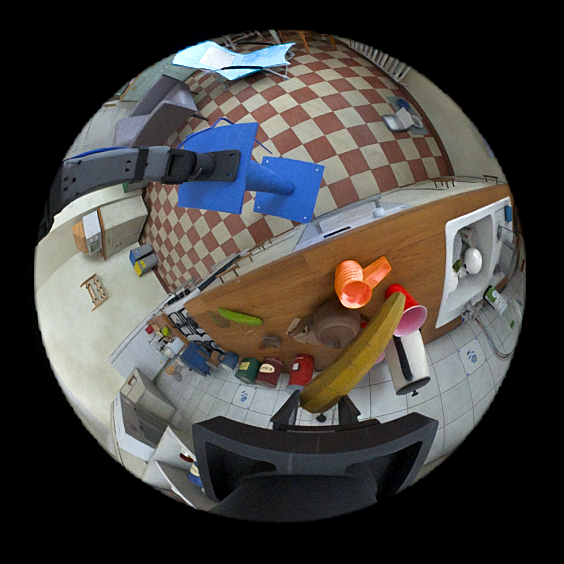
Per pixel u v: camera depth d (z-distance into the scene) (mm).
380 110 406
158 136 553
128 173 81
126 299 1418
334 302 337
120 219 976
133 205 1156
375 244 282
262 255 714
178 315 816
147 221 1600
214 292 496
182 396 732
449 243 195
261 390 639
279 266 376
